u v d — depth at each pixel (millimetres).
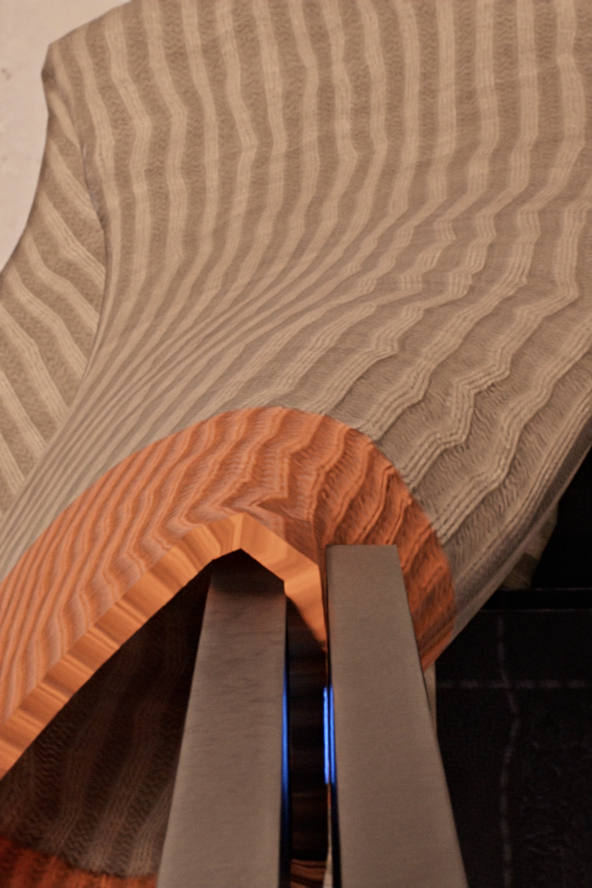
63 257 285
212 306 244
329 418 169
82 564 160
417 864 92
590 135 242
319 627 138
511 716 261
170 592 144
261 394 174
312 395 173
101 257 284
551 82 250
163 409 188
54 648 151
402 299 204
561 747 260
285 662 132
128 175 271
